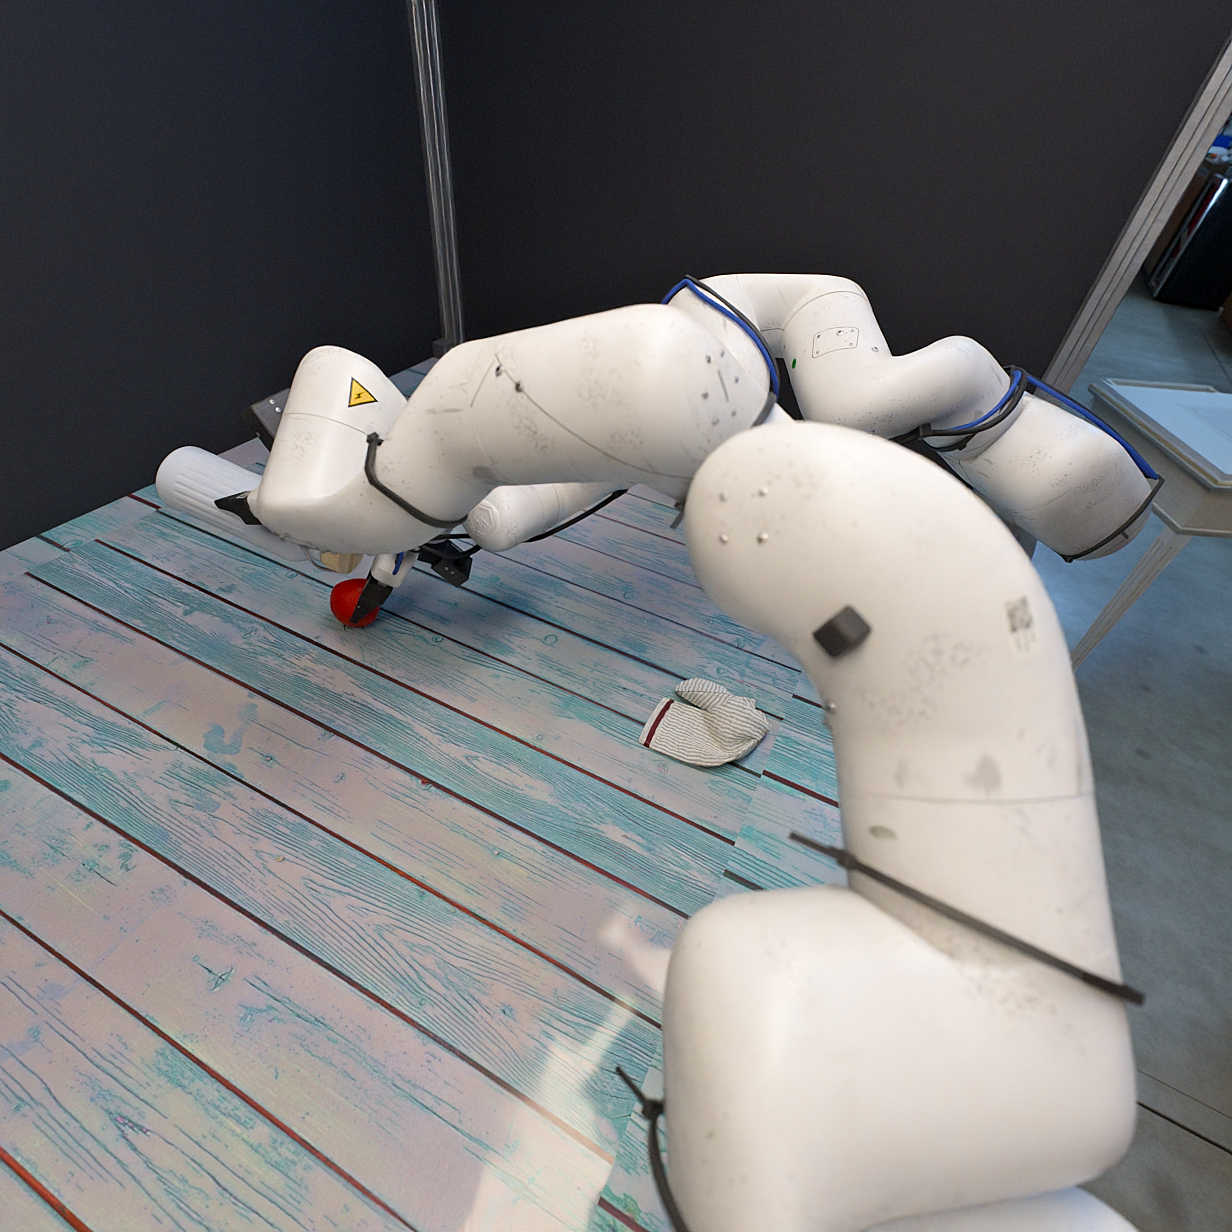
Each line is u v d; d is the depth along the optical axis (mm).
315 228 1155
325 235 1177
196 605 852
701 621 901
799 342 579
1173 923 1486
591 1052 511
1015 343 1076
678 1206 203
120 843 609
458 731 730
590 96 1151
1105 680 2068
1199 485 1540
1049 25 868
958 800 211
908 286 1097
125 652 783
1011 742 209
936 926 212
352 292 1271
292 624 838
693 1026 206
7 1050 489
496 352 343
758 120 1062
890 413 525
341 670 786
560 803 671
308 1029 509
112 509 996
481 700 767
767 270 1180
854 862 230
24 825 616
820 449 219
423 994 532
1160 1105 1224
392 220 1298
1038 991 199
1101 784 1761
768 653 863
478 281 1459
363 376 448
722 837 656
